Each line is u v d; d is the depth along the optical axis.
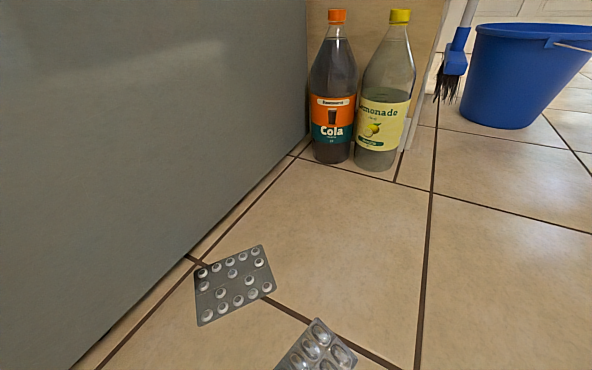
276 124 0.456
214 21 0.271
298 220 0.421
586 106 0.822
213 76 0.290
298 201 0.460
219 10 0.274
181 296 0.316
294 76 0.471
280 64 0.415
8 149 0.155
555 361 0.253
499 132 0.677
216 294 0.314
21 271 0.176
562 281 0.323
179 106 0.259
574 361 0.253
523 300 0.304
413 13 0.435
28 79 0.155
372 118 0.452
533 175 0.513
